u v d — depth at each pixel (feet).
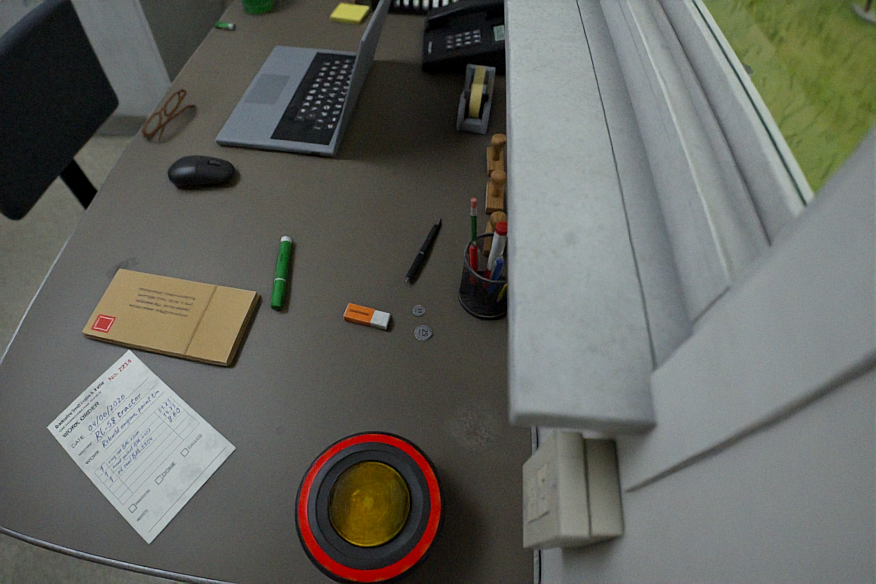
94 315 2.018
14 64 2.498
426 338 2.095
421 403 1.933
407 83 3.178
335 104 2.917
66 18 2.803
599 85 1.501
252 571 1.551
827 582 0.441
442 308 2.194
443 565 1.604
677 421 0.804
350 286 2.235
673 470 0.826
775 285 0.585
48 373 1.892
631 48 1.484
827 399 0.496
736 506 0.636
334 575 1.384
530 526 1.245
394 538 1.427
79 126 3.168
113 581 3.385
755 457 0.611
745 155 1.064
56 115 2.940
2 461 1.661
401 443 1.610
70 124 3.081
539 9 1.781
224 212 2.451
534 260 1.082
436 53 3.249
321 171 2.657
